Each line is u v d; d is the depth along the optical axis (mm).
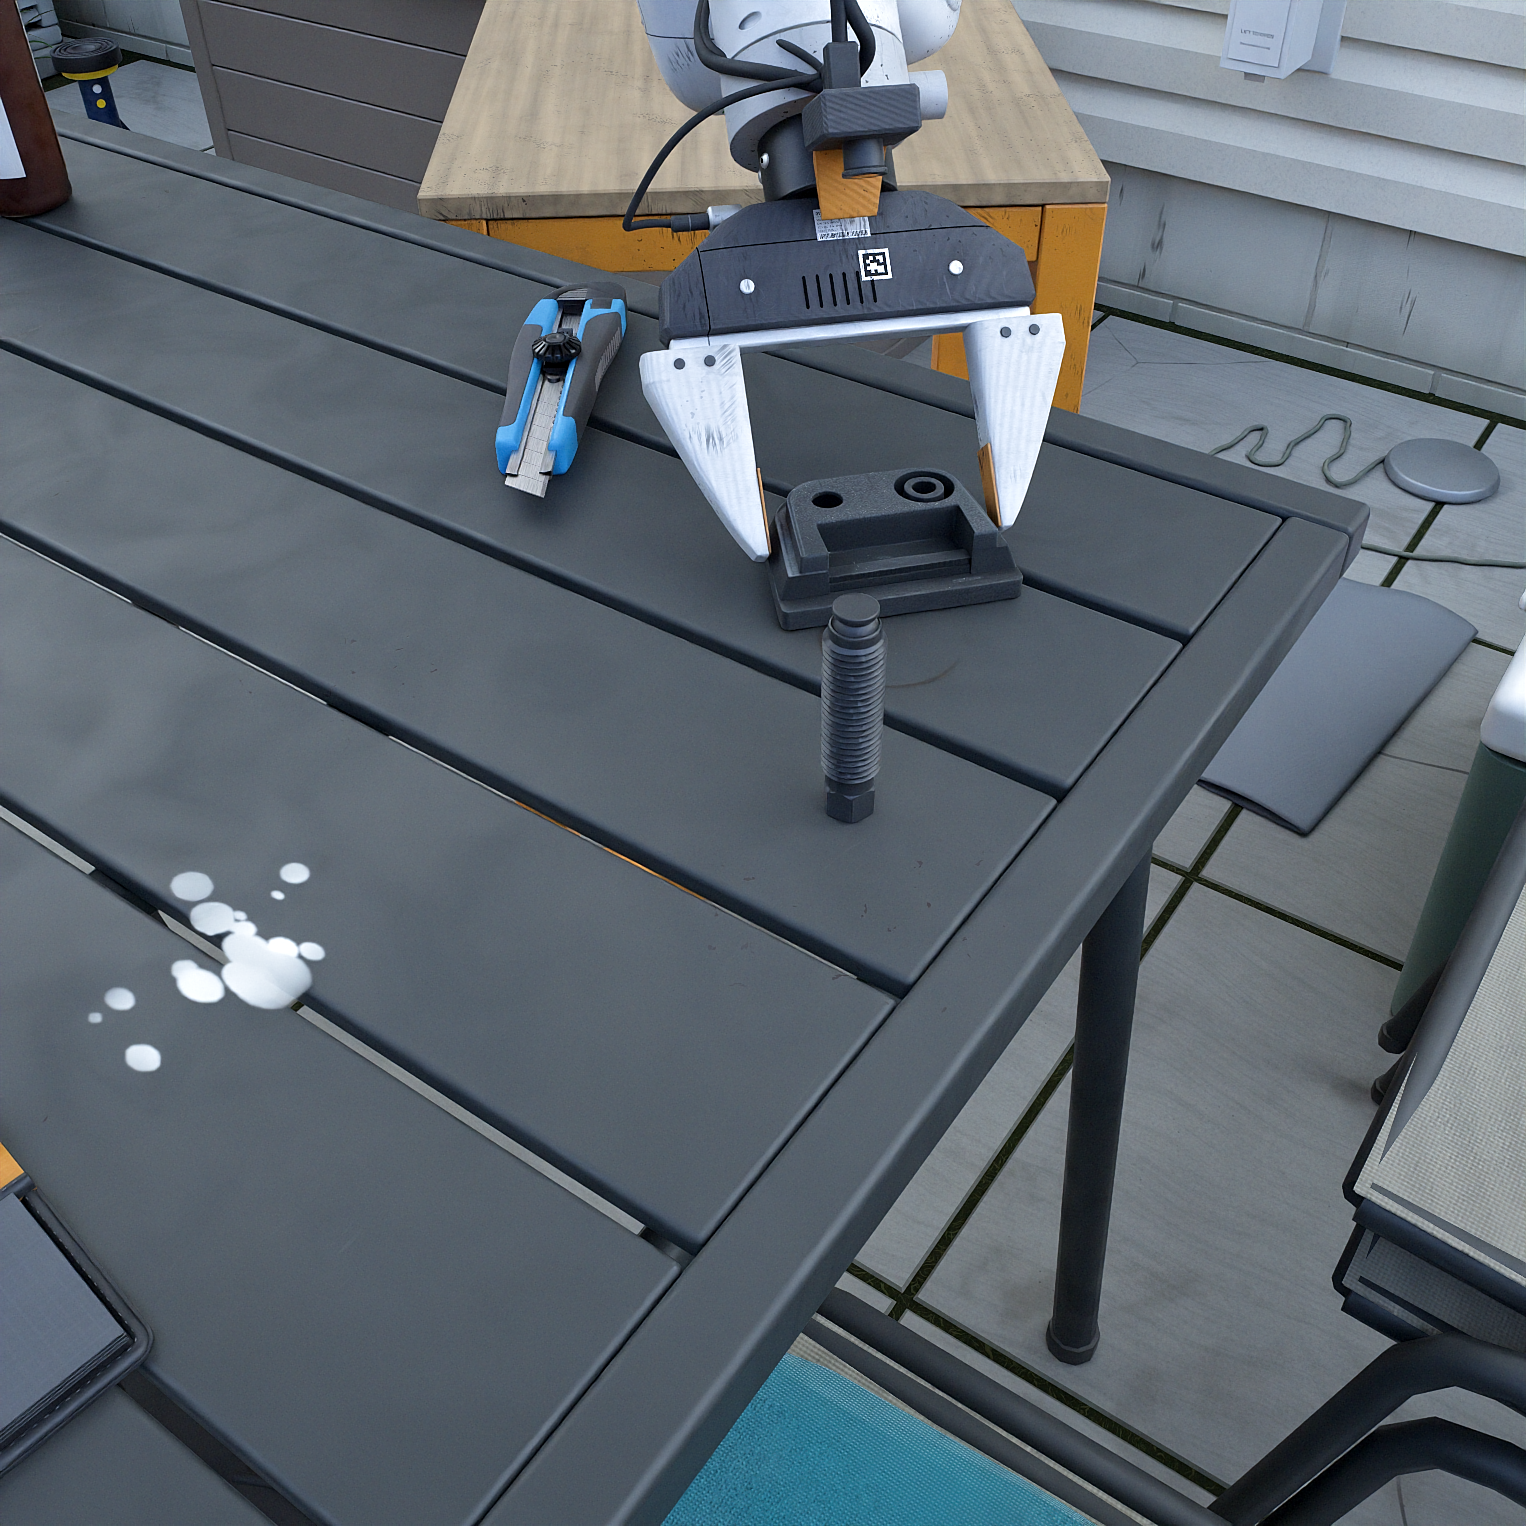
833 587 584
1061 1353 1102
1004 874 487
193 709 553
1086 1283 1040
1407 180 2021
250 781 524
